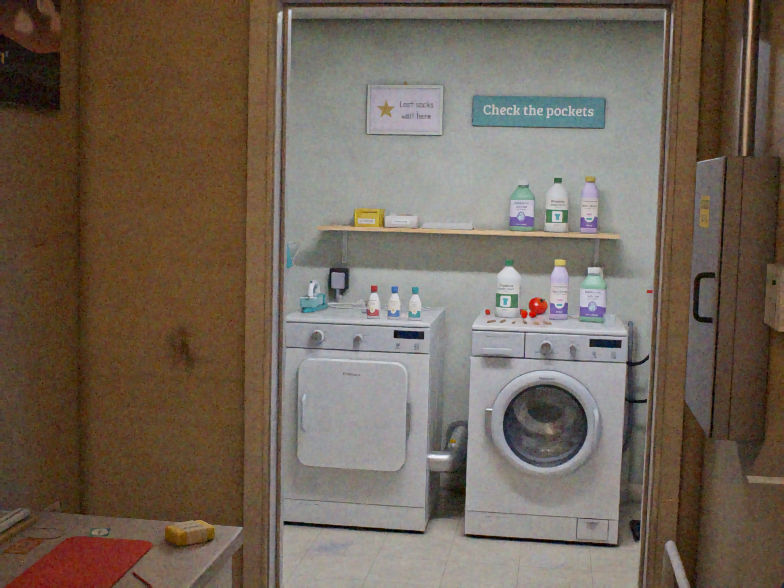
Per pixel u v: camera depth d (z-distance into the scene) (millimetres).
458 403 5711
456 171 5600
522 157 5544
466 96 5557
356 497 5020
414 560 4650
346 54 5627
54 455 2729
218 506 2844
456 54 5545
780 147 1863
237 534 2096
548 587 4365
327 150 5688
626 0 2591
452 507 5445
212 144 2756
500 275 5179
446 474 5749
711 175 2008
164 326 2820
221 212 2769
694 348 2153
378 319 4986
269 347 2779
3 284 2439
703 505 2593
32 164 2553
